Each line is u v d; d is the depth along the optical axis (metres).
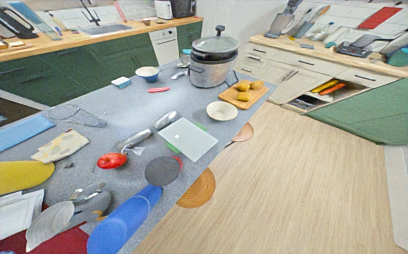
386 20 0.889
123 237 0.130
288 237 0.849
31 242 0.167
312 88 1.252
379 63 0.876
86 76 1.163
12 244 0.231
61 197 0.283
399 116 1.034
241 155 1.232
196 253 0.783
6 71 0.780
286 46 1.060
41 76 0.912
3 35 0.903
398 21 0.866
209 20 1.628
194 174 0.327
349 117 1.286
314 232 0.872
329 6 0.980
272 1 1.145
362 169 1.186
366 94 1.038
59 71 0.987
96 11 1.154
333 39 1.050
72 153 0.344
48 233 0.189
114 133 0.400
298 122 1.554
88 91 1.281
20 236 0.238
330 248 0.822
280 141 1.358
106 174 0.318
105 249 0.124
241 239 0.834
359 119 1.245
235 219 0.902
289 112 1.667
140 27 1.217
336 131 1.482
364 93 1.040
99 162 0.282
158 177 0.215
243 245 0.815
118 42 1.136
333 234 0.868
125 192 0.294
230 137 0.407
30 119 0.412
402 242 0.829
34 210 0.250
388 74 0.862
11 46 0.777
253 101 0.507
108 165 0.278
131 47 1.262
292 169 1.160
